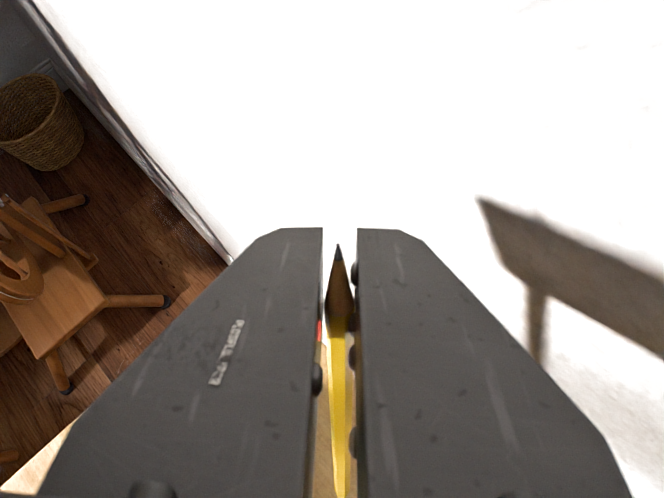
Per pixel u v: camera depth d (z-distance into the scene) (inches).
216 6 6.19
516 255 4.78
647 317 3.75
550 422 2.47
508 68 3.13
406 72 4.07
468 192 4.67
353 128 5.67
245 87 7.64
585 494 2.10
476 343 3.01
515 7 2.73
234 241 29.98
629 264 3.50
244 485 2.17
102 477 2.20
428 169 4.97
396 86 4.34
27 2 28.91
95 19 13.83
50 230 38.87
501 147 3.79
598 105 2.76
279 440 2.39
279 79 6.34
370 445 2.36
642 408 4.80
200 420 2.50
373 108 4.96
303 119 6.70
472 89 3.57
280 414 2.53
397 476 2.21
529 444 2.35
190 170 21.76
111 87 23.75
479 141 3.96
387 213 6.75
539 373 2.78
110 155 55.34
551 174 3.54
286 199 10.95
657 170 2.72
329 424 15.30
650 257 3.27
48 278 42.37
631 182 2.96
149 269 49.50
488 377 2.76
